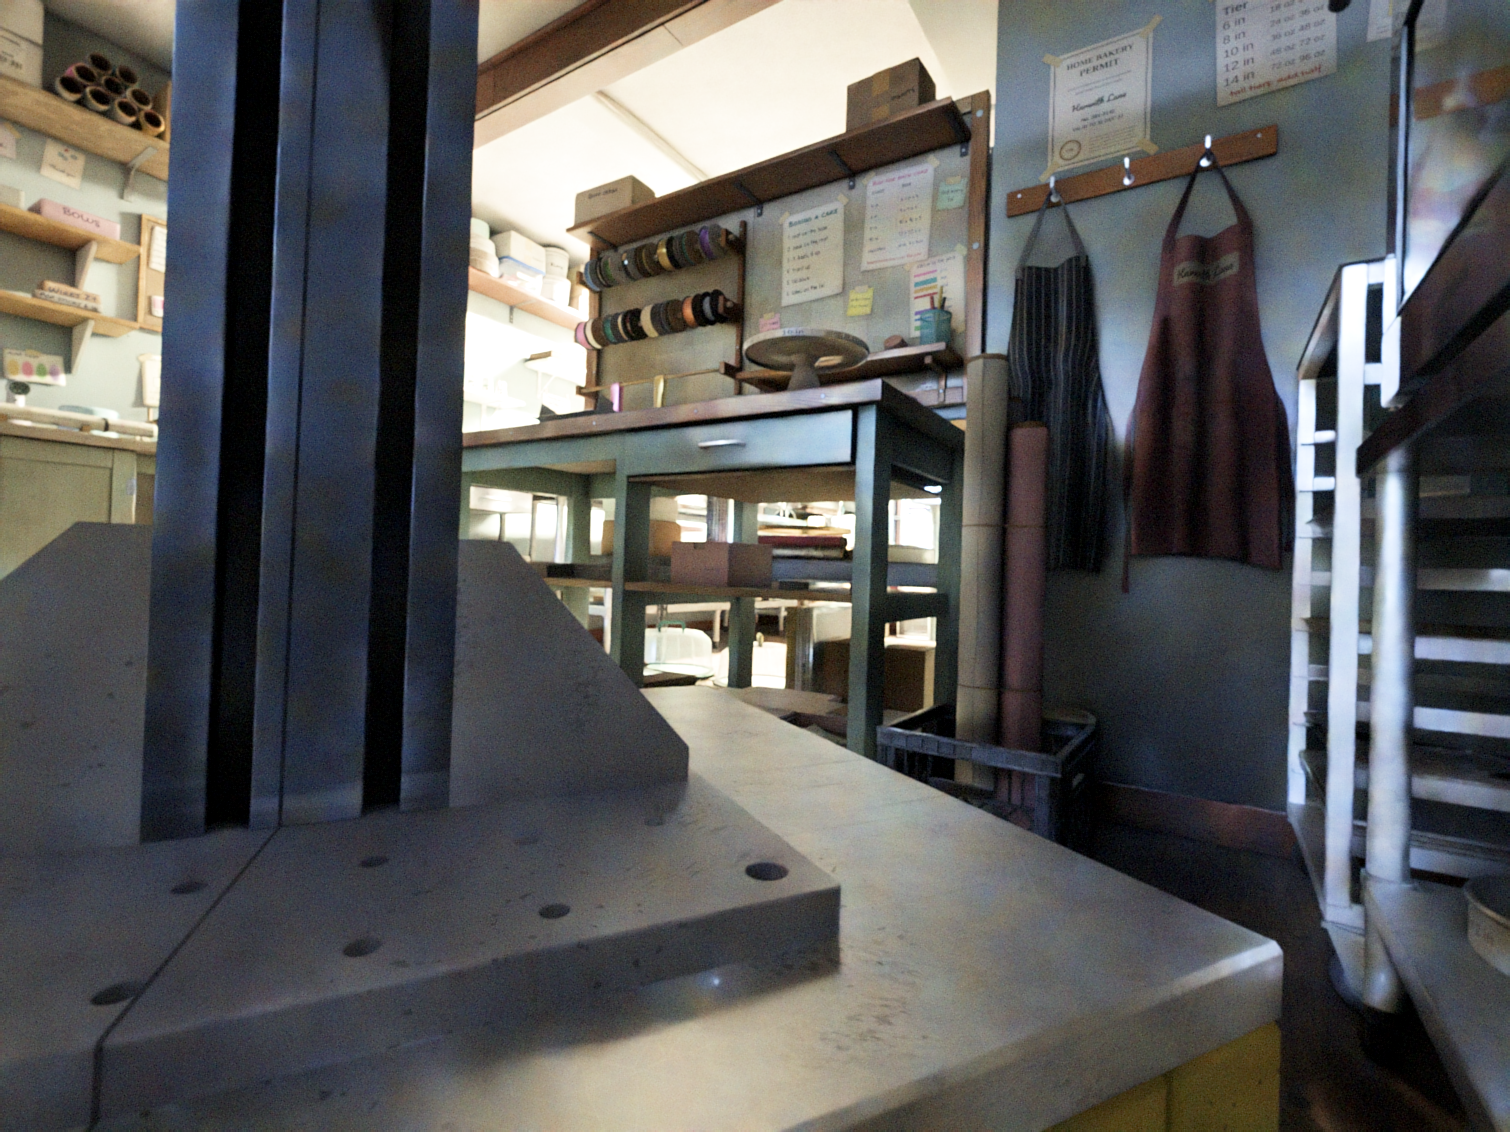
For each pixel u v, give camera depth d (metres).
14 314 2.412
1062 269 1.604
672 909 0.127
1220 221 1.477
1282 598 1.403
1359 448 0.825
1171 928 0.146
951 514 1.735
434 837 0.156
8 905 0.120
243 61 0.161
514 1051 0.103
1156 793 1.501
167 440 0.149
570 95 2.543
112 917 0.118
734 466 1.472
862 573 1.322
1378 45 1.345
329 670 0.162
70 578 0.142
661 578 1.831
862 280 2.001
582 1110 0.092
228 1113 0.090
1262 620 1.420
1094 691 1.584
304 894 0.128
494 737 0.179
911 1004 0.117
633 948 0.119
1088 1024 0.115
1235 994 0.133
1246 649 1.433
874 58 2.550
